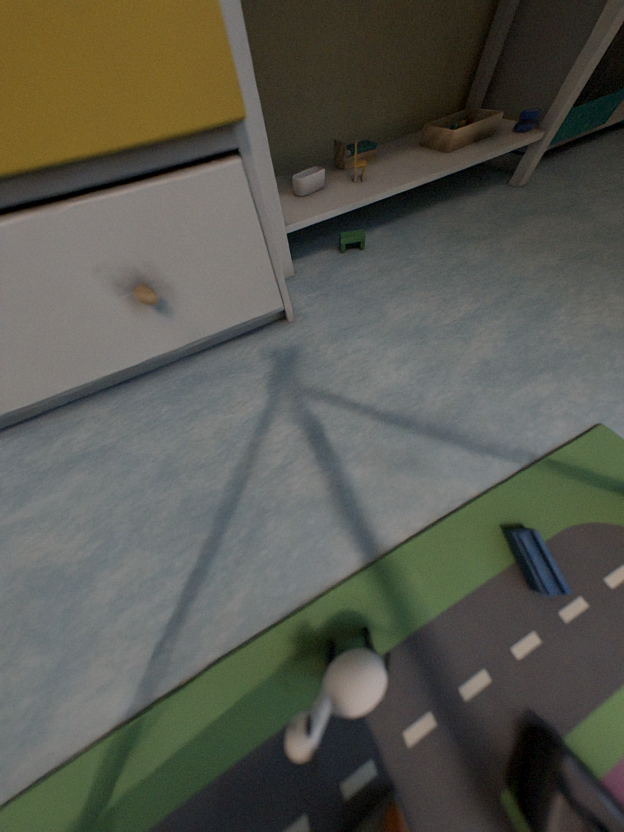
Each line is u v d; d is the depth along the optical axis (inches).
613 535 10.38
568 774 6.96
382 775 7.83
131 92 7.71
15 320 11.07
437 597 9.86
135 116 8.08
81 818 8.08
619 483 11.36
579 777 6.92
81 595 11.41
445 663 8.91
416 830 7.32
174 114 8.39
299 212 21.02
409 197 30.08
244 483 13.34
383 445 13.67
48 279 10.40
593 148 31.19
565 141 29.08
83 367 14.34
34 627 10.98
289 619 9.97
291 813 7.67
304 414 15.29
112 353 14.42
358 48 22.35
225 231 11.86
